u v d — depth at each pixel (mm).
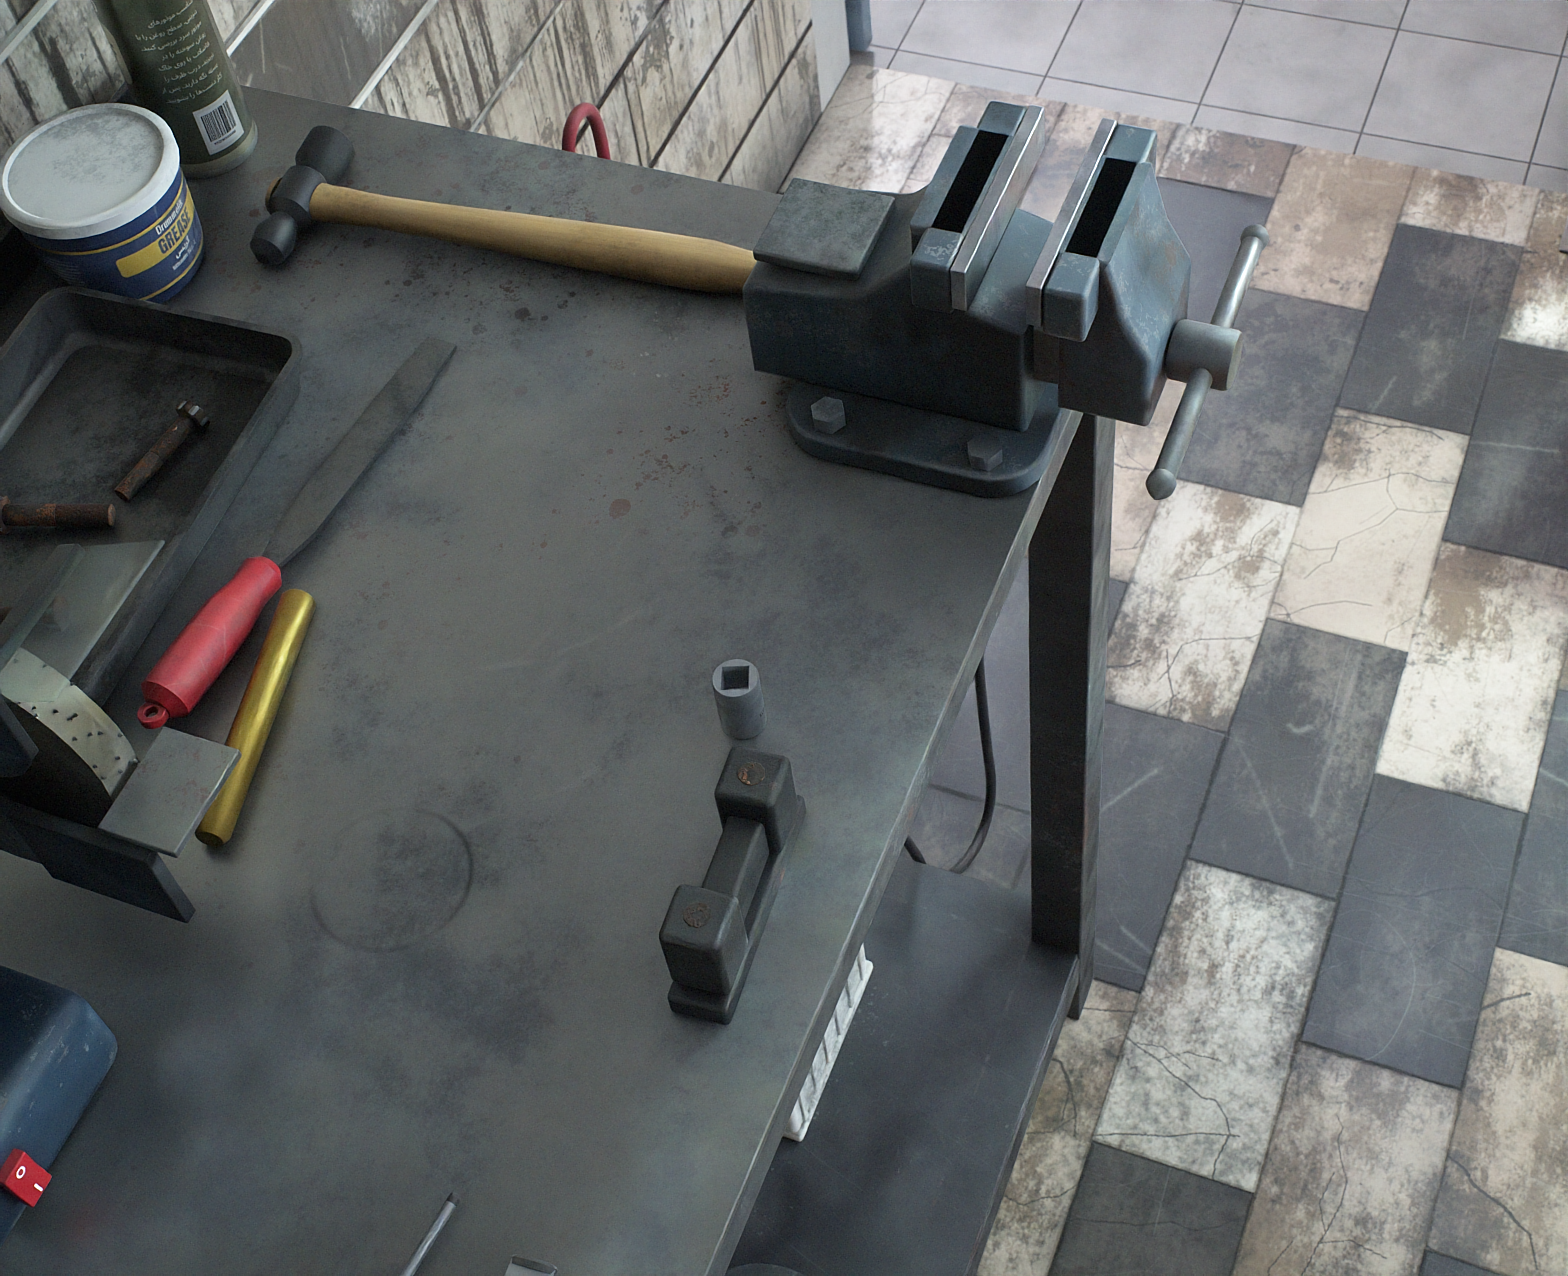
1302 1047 1900
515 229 1265
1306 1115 1863
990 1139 1742
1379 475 2266
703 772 1056
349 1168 953
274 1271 928
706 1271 909
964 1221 1704
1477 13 2677
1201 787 2065
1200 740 2096
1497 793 2029
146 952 1028
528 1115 959
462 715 1091
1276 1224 1810
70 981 1023
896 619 1099
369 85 1691
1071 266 1024
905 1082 1778
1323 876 1996
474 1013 991
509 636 1118
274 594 1150
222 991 1011
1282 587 2194
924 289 1049
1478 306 2391
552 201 1310
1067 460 1313
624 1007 986
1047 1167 1859
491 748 1077
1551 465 2251
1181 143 2593
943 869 1892
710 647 1101
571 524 1158
